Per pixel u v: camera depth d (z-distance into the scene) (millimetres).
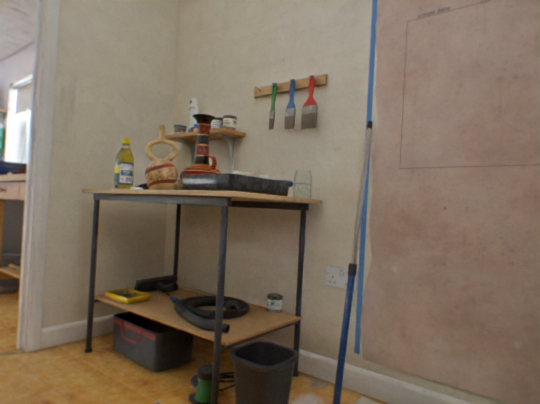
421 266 1413
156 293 1958
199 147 1798
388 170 1503
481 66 1315
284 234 1809
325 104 1698
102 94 2015
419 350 1406
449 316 1348
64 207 1886
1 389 1418
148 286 1956
